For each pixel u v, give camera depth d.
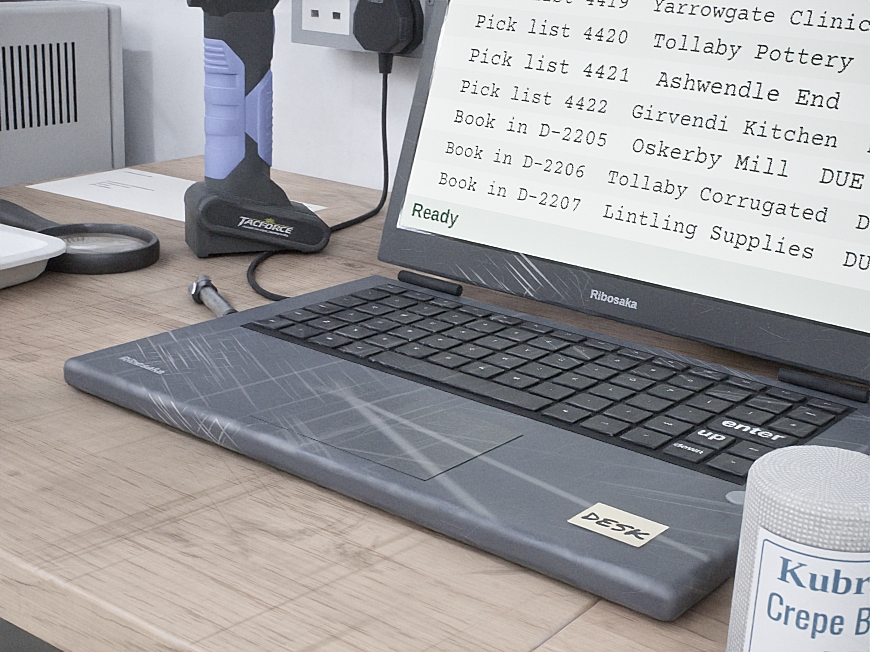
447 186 0.773
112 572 0.471
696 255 0.678
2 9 1.113
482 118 0.762
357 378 0.624
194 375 0.619
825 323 0.636
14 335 0.714
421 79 0.791
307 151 1.162
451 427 0.570
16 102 1.139
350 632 0.439
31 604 0.476
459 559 0.491
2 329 0.723
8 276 0.788
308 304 0.735
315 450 0.541
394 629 0.442
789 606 0.380
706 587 0.461
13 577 0.479
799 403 0.617
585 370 0.643
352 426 0.566
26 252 0.792
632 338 0.756
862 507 0.369
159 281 0.825
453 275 0.766
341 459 0.534
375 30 0.995
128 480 0.545
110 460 0.563
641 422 0.585
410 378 0.627
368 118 1.113
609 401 0.604
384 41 0.992
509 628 0.446
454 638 0.438
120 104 1.230
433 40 0.788
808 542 0.373
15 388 0.639
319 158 1.155
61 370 0.665
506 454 0.545
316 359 0.647
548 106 0.737
